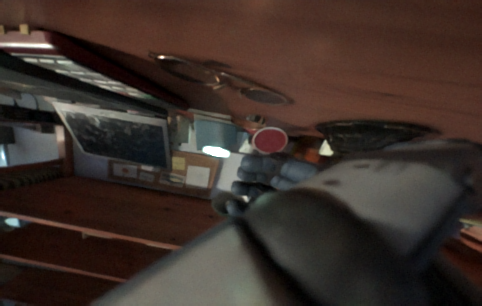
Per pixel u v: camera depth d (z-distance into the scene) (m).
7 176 0.496
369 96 0.070
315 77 0.061
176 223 0.456
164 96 0.125
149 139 0.329
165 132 0.309
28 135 0.655
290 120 0.168
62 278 0.590
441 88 0.054
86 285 0.580
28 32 0.058
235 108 0.153
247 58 0.056
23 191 0.487
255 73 0.067
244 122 0.210
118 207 0.488
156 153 0.354
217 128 0.248
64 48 0.061
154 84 0.114
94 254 0.483
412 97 0.064
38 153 0.678
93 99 0.190
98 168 0.677
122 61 0.079
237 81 0.080
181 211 0.527
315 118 0.136
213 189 0.662
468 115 0.073
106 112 0.303
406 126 0.099
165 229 0.421
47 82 0.121
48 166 0.581
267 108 0.129
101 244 0.525
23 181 0.534
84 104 0.395
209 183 0.646
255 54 0.052
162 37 0.051
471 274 0.404
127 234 0.379
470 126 0.088
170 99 0.134
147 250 0.533
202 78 0.084
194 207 0.570
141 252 0.520
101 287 0.582
